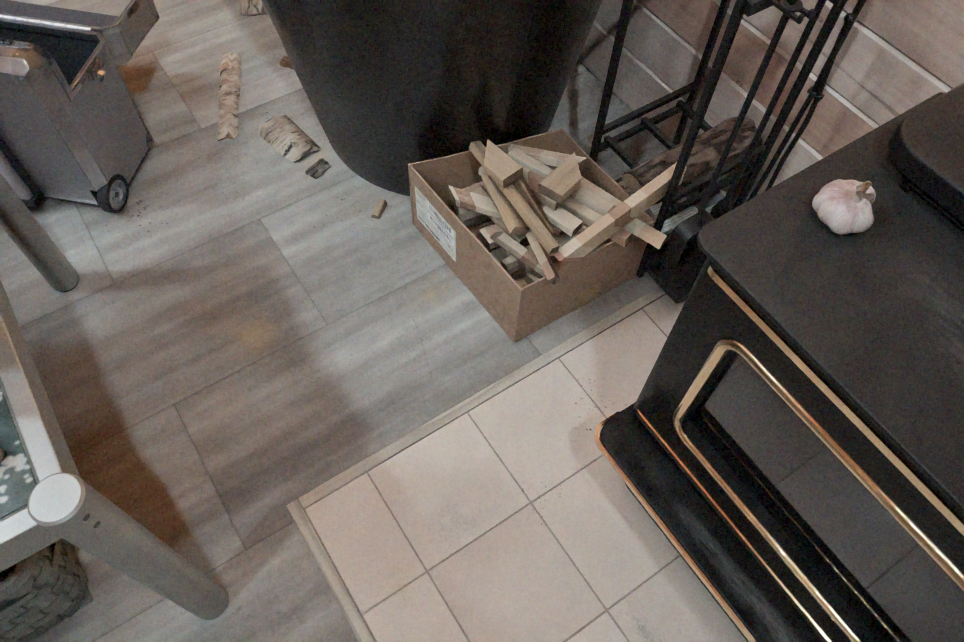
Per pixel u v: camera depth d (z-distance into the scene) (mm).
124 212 1527
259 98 1712
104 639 1107
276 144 1626
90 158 1400
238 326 1395
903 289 683
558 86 1402
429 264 1483
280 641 1113
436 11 1064
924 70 1092
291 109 1696
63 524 685
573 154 1335
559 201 1282
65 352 1355
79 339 1370
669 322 1423
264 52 1794
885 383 632
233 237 1502
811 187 745
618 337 1402
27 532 687
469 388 1342
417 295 1443
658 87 1605
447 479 1247
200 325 1393
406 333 1398
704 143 1344
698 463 947
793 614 914
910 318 667
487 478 1250
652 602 1154
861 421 648
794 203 734
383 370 1356
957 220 714
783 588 907
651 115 1670
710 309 766
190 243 1491
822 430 699
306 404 1316
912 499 643
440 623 1129
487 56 1176
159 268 1457
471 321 1416
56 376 1329
